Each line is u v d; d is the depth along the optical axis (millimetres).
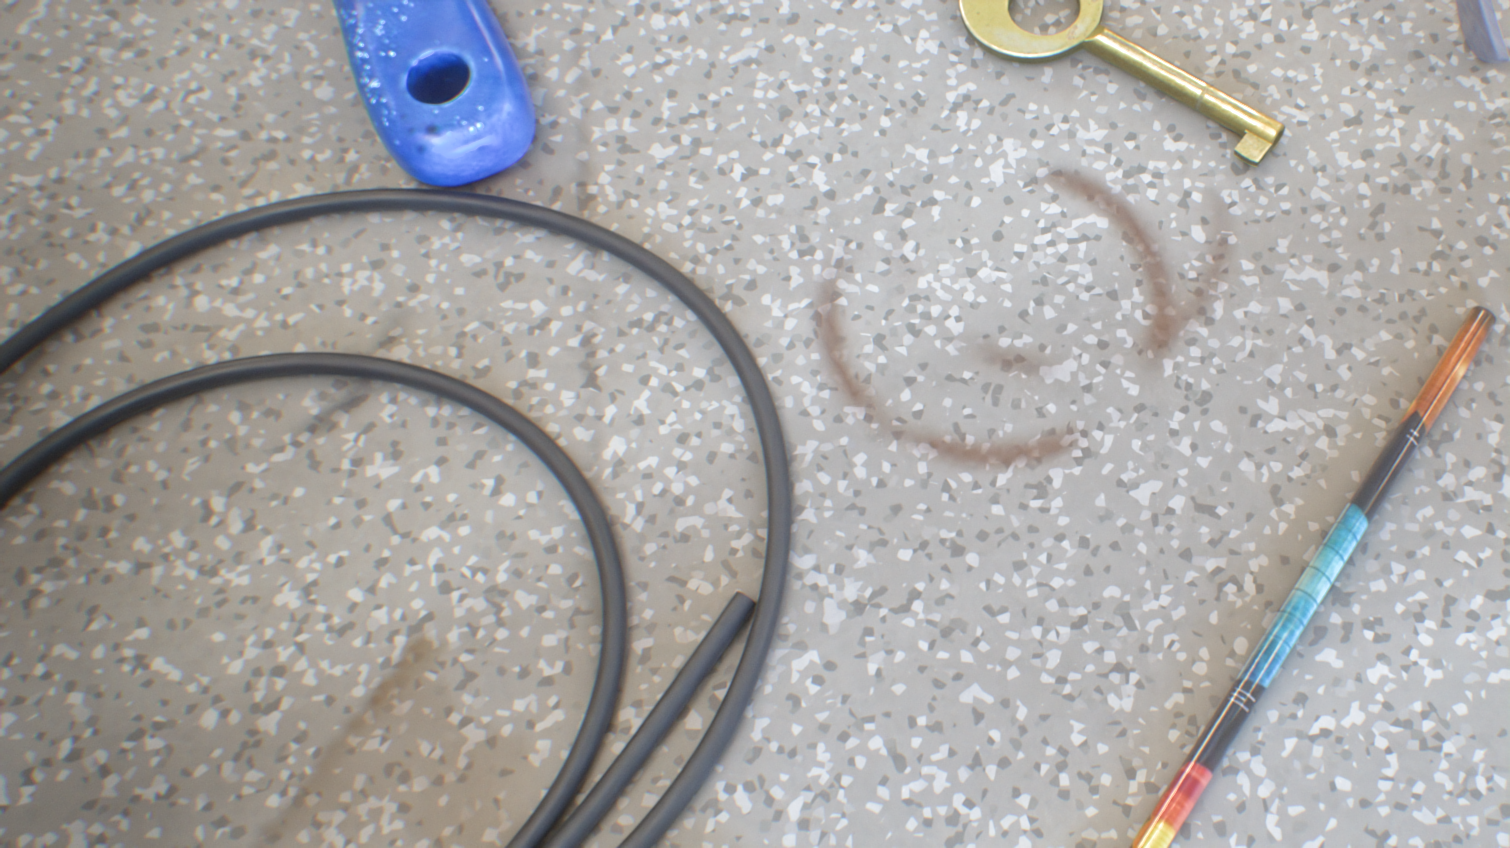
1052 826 336
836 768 341
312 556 360
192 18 422
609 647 346
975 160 405
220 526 363
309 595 356
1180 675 350
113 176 402
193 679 348
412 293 388
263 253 393
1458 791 340
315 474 368
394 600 356
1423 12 425
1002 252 394
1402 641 353
